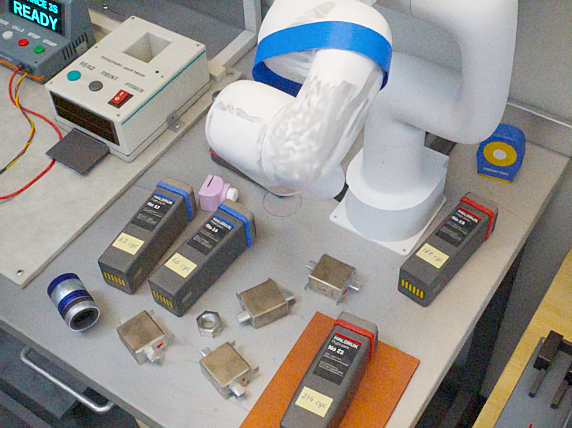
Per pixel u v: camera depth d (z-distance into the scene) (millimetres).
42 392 1785
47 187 1219
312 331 1042
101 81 1235
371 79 680
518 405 1108
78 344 1051
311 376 933
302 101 660
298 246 1145
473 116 891
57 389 1789
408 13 809
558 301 1236
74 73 1242
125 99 1203
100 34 1463
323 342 967
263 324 1057
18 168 1248
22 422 1956
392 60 968
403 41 1302
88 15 1397
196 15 1511
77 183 1223
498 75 840
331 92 657
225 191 1173
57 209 1190
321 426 895
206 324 1065
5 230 1167
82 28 1398
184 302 1062
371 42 668
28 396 1781
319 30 671
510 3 770
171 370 1022
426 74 949
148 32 1316
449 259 1051
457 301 1076
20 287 1109
